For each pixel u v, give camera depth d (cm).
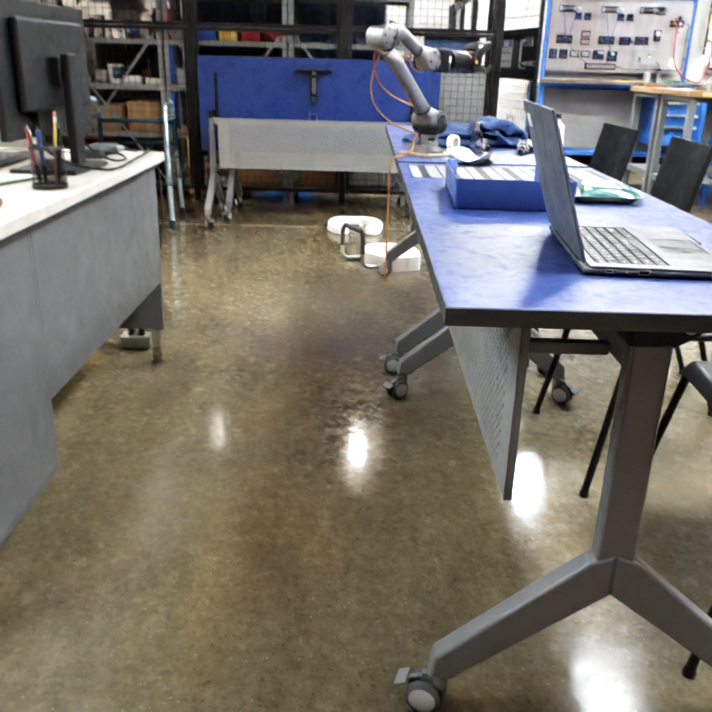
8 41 183.5
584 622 154.6
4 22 181.3
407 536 181.1
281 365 280.7
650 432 111.6
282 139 495.1
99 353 287.5
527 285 108.2
